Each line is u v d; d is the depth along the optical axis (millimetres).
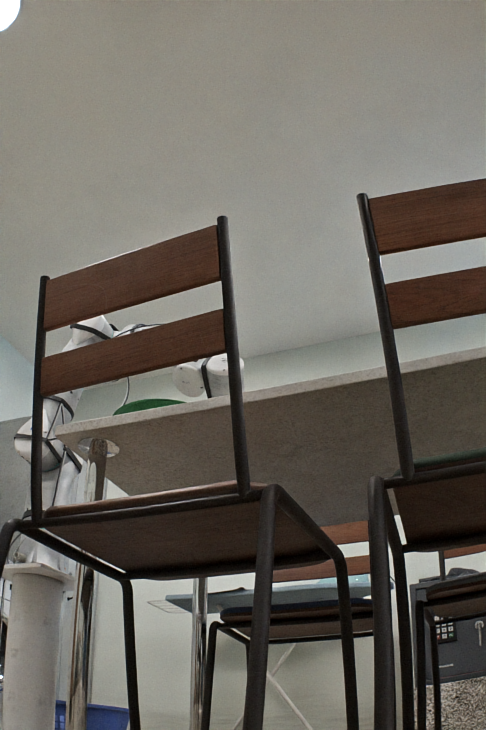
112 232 3321
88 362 987
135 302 994
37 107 2638
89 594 1129
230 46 2408
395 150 2841
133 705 1083
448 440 1290
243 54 2441
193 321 935
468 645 2437
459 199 882
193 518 913
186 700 3140
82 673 1038
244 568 1079
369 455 1344
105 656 3441
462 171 2918
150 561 1104
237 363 883
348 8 2230
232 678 3135
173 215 3223
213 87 2584
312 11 2253
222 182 3039
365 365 3913
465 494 846
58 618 1530
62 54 2411
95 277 1043
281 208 3176
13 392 4099
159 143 2840
